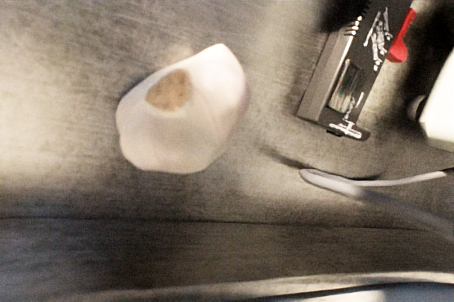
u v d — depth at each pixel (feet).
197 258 0.479
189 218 0.602
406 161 0.873
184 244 0.509
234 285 0.444
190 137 0.372
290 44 0.584
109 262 0.411
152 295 0.382
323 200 0.764
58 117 0.446
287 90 0.614
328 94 0.570
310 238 0.685
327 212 0.785
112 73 0.460
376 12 0.560
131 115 0.397
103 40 0.442
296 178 0.700
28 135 0.436
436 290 0.755
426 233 0.999
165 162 0.370
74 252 0.411
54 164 0.462
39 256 0.387
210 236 0.561
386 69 0.722
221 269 0.468
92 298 0.348
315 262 0.577
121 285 0.374
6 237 0.410
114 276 0.386
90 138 0.474
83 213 0.505
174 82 0.373
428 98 0.745
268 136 0.628
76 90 0.446
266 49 0.564
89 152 0.480
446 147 0.701
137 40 0.462
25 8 0.395
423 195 0.971
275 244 0.605
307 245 0.643
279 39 0.570
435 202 1.015
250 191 0.651
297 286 0.509
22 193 0.455
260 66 0.569
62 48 0.422
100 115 0.471
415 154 0.883
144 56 0.473
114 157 0.500
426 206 0.999
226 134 0.402
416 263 0.719
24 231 0.429
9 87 0.410
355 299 0.598
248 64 0.557
